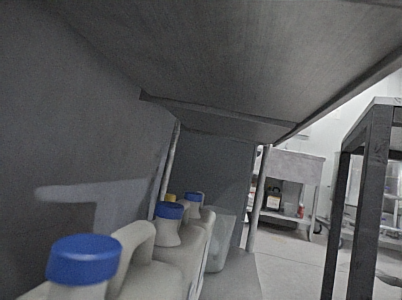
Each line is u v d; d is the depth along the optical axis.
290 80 0.385
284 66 0.342
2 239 0.428
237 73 0.400
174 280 0.268
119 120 0.744
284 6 0.225
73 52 0.508
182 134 1.328
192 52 0.357
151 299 0.222
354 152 0.763
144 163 1.007
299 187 3.047
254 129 0.856
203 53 0.353
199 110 0.679
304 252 1.982
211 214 0.676
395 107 0.400
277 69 0.356
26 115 0.428
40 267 0.532
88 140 0.613
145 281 0.251
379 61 0.282
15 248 0.458
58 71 0.479
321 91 0.403
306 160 2.503
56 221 0.554
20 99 0.411
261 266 1.477
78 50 0.521
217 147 1.309
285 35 0.269
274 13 0.237
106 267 0.166
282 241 2.196
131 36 0.346
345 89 0.373
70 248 0.164
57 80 0.481
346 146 0.681
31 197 0.472
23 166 0.442
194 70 0.425
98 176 0.689
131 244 0.228
